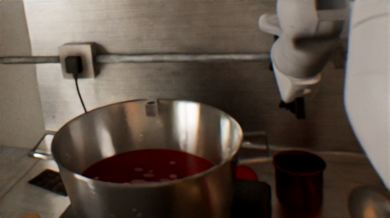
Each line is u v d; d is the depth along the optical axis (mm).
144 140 836
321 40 590
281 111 906
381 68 231
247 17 886
